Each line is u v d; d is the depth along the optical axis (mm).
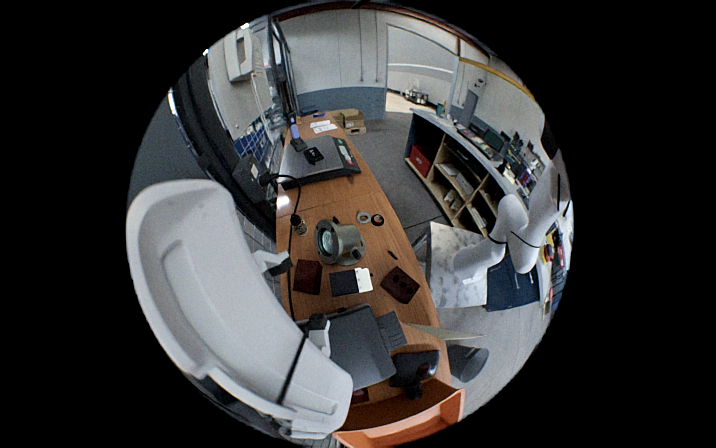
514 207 179
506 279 528
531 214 101
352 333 165
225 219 51
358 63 1574
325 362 66
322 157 465
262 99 371
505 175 546
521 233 146
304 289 268
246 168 242
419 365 168
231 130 206
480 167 699
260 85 313
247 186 276
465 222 1253
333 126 784
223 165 206
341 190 469
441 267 477
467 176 1177
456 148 879
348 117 2155
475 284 410
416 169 1699
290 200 459
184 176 77
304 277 282
